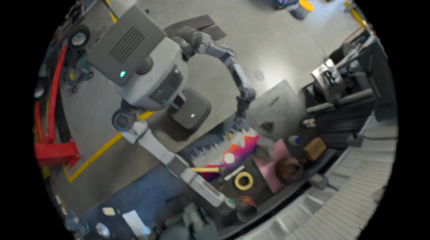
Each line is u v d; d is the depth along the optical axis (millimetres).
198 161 957
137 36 315
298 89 1925
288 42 1988
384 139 518
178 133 1870
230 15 2021
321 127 1479
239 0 2054
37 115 1339
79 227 783
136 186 940
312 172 864
